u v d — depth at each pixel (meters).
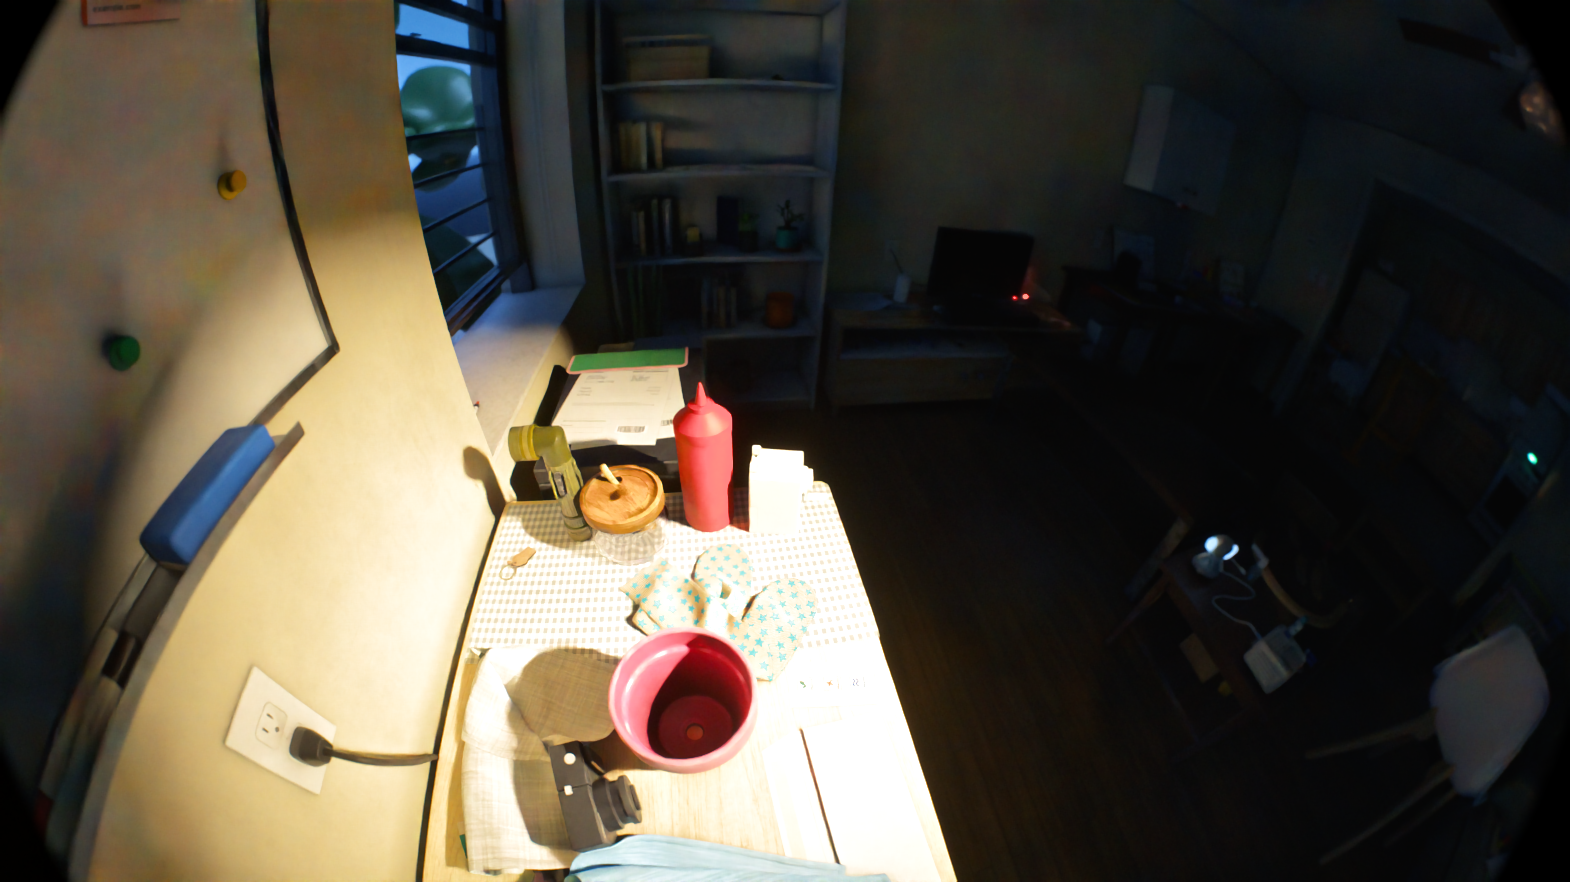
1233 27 1.296
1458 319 1.502
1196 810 0.764
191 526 0.130
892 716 0.482
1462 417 1.509
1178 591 0.970
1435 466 1.861
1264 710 0.638
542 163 1.165
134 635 0.078
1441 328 1.742
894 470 1.968
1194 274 2.501
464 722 0.412
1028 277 2.367
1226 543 0.898
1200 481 1.283
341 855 0.196
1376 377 2.721
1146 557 1.367
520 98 1.029
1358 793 0.547
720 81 1.361
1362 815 0.477
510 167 1.125
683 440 0.599
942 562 1.576
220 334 0.187
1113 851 0.743
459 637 0.530
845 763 0.434
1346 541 1.320
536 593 0.587
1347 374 2.008
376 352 0.407
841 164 1.890
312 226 0.281
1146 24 1.462
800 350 2.417
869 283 2.273
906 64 1.630
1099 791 0.889
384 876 0.231
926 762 1.022
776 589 0.621
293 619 0.247
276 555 0.242
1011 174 1.994
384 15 0.289
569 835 0.306
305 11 0.178
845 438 2.133
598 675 0.502
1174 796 0.819
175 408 0.147
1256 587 0.927
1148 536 1.447
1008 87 1.715
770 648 0.547
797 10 1.384
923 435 2.178
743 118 1.686
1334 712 0.831
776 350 2.394
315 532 0.295
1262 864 0.549
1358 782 0.578
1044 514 1.771
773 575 0.644
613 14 1.320
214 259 0.170
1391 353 2.359
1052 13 1.472
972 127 1.833
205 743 0.120
